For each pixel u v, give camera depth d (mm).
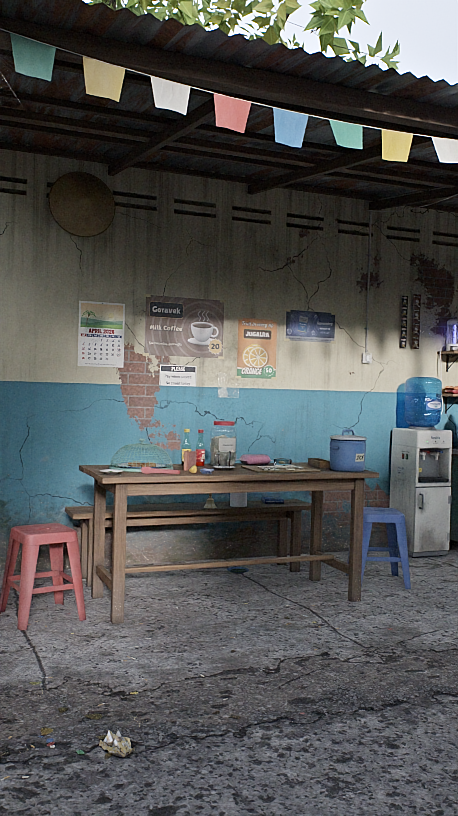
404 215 5812
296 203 5462
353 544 4322
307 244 5505
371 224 5730
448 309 5992
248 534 5390
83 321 4907
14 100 3440
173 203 5115
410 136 3107
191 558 5233
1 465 4738
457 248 6008
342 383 5649
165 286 5110
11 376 4749
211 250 5227
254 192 5207
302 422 5527
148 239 5056
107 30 2613
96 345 4943
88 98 3480
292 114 2903
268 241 5388
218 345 5265
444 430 5583
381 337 5766
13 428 4759
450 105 3228
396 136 3085
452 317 6009
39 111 3843
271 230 5394
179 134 3603
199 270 5198
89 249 4910
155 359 5098
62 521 4891
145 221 5045
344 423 5661
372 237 5710
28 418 4792
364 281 5695
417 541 5492
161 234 5089
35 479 4819
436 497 5544
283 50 2661
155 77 2694
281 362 5454
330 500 5635
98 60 2616
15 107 3801
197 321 5201
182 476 3880
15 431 4764
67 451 4890
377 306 5744
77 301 4891
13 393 4753
